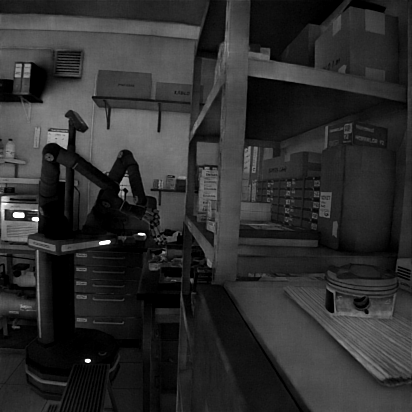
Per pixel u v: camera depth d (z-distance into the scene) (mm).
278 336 316
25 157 2711
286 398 217
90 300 2369
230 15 506
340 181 618
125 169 2005
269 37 1109
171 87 2575
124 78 2508
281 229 671
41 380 1656
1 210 2189
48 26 2630
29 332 2477
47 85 2689
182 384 1253
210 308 399
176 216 2944
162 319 2989
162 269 1705
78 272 2342
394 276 334
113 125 2802
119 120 2806
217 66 1078
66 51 2662
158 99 2571
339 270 366
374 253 607
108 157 2818
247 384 235
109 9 2494
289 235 649
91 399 1141
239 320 364
